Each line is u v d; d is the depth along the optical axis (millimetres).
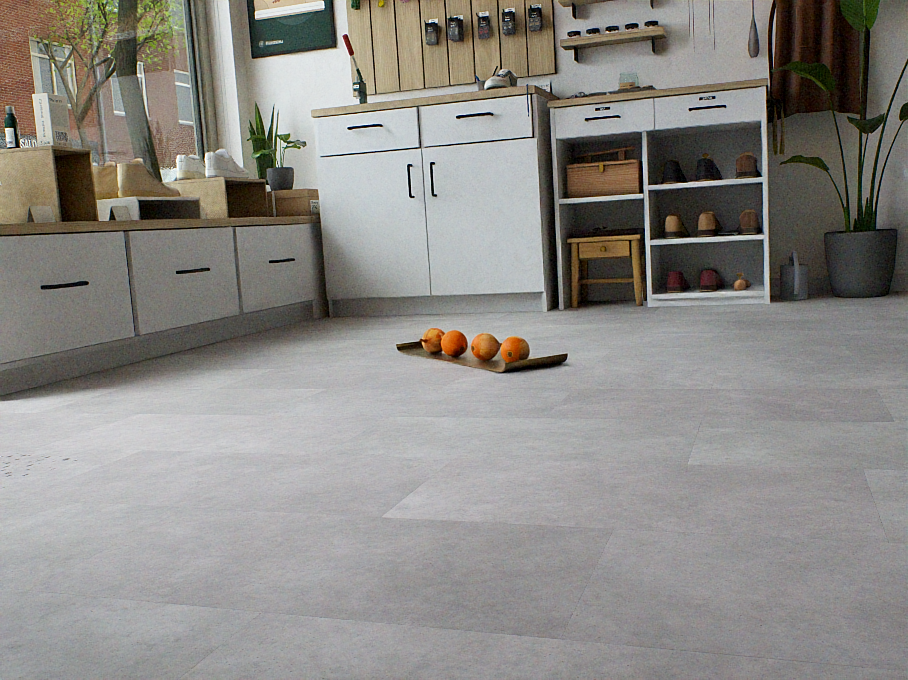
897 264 3678
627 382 2056
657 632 824
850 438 1453
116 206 3139
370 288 3962
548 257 3783
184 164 3743
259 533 1168
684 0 3798
